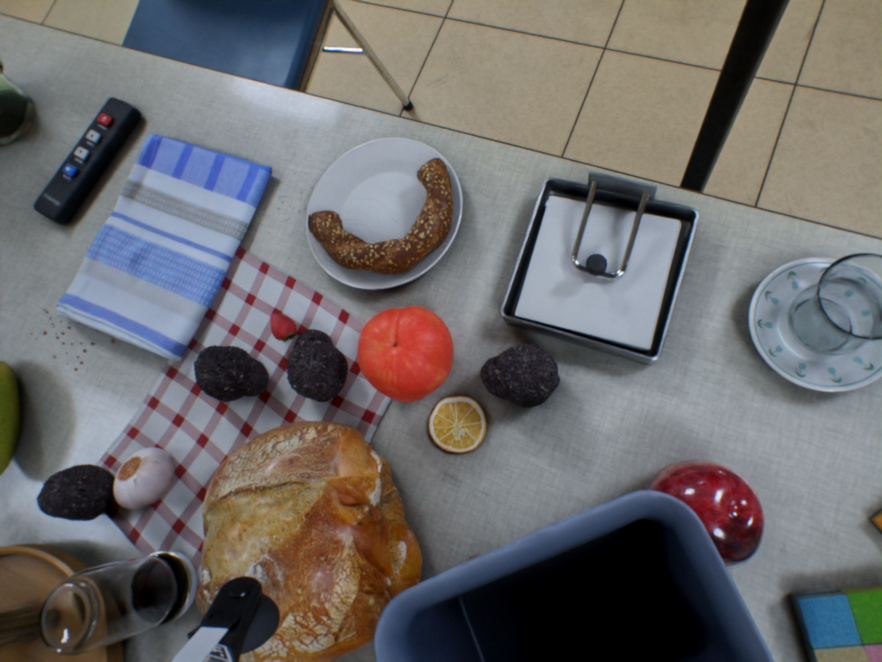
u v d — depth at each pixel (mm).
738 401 459
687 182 949
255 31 1023
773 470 441
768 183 1243
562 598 447
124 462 522
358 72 1554
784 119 1274
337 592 406
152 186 622
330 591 405
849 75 1267
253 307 574
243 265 589
